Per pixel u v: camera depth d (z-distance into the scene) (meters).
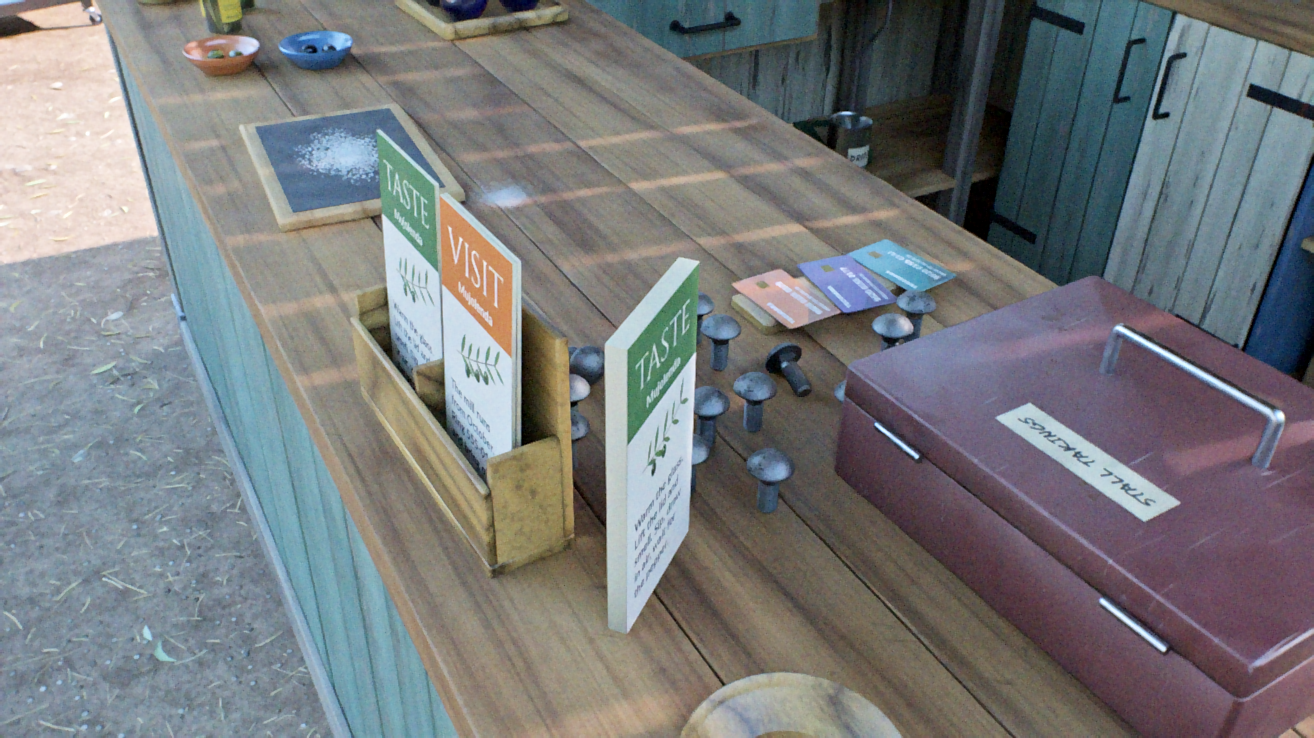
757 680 0.621
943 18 3.196
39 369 2.524
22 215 3.134
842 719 0.611
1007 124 3.086
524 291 1.006
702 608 0.693
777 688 0.622
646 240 1.089
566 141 1.283
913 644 0.672
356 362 0.909
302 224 1.093
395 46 1.540
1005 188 2.744
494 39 1.571
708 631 0.678
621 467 0.606
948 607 0.697
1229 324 2.299
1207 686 0.572
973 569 0.701
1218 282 2.296
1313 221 2.149
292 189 1.140
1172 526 0.625
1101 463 0.669
